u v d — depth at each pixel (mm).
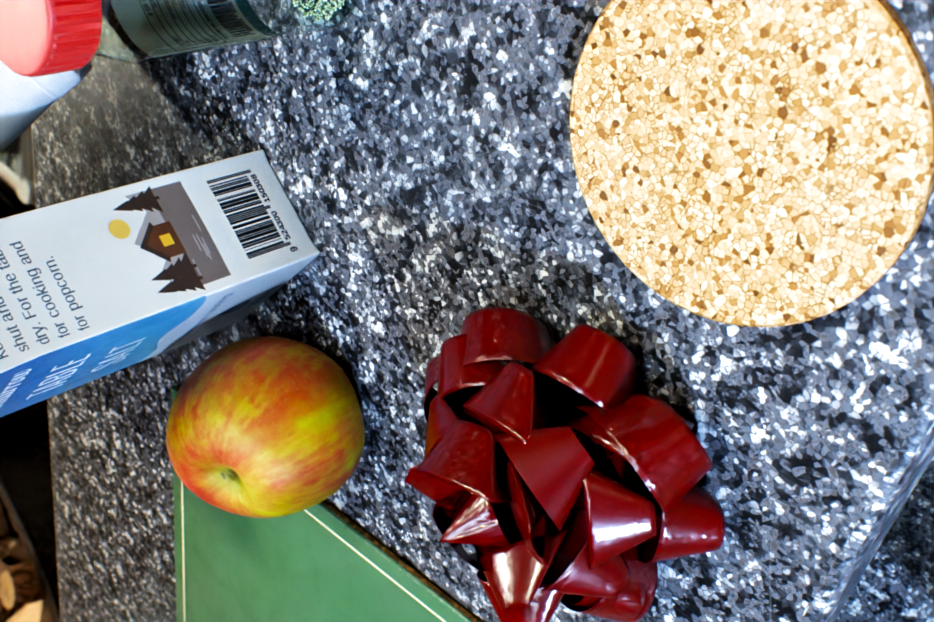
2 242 331
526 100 310
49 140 521
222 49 401
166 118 444
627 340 315
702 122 267
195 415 381
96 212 353
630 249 295
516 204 327
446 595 418
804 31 241
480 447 295
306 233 402
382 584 441
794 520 296
